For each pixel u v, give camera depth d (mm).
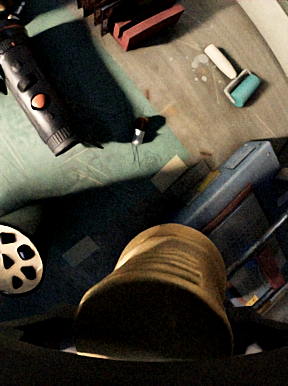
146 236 134
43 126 235
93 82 295
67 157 310
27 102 222
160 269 73
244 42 337
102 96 303
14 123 277
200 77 333
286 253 376
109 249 356
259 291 379
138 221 359
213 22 315
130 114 319
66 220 328
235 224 307
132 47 296
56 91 237
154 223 367
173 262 83
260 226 322
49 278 1127
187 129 347
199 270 83
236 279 334
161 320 60
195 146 356
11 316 1110
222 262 130
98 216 340
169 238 119
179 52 315
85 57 282
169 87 325
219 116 356
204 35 317
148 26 254
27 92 217
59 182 314
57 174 311
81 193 326
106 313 63
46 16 248
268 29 317
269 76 365
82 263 350
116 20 241
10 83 213
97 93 300
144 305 61
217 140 364
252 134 380
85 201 330
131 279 63
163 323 60
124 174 337
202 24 311
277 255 351
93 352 63
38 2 236
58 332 70
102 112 309
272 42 336
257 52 348
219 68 329
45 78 226
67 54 274
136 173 341
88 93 297
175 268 73
